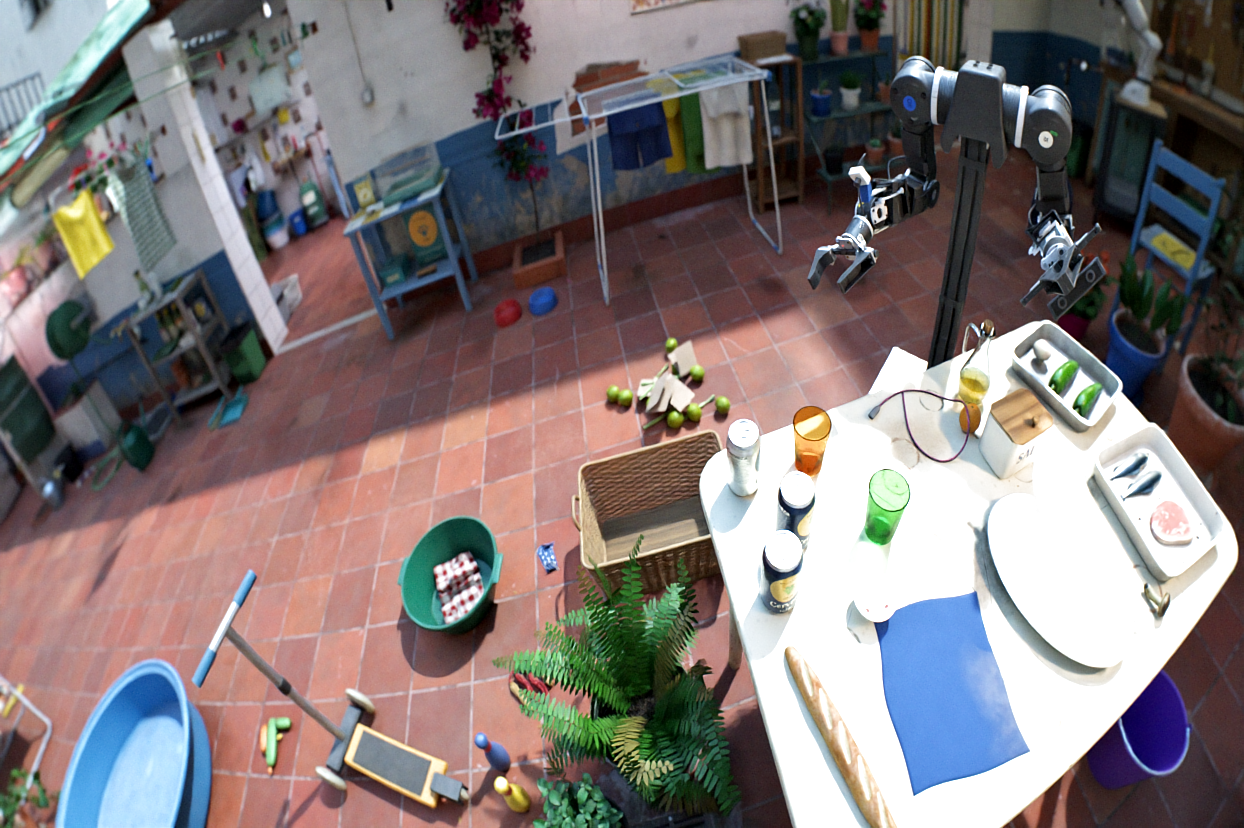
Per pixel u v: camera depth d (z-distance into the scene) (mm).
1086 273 601
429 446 2258
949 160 3380
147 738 1225
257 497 2219
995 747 471
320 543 1928
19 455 2371
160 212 2339
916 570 694
